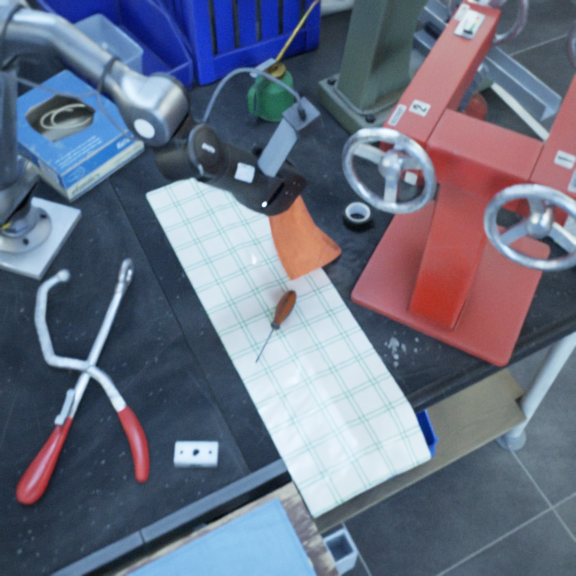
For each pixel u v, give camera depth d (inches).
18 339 45.64
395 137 33.59
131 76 34.69
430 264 42.46
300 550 37.94
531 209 33.47
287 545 38.08
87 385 43.84
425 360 45.29
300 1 59.92
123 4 62.18
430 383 44.38
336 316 47.02
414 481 65.56
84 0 60.62
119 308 47.14
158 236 50.73
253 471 40.89
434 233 40.37
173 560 37.53
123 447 41.57
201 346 45.58
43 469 39.92
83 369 43.56
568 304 47.98
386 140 33.89
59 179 50.90
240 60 60.46
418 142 35.65
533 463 73.95
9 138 41.43
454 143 35.42
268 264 49.38
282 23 60.51
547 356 62.67
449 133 35.83
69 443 41.65
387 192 37.02
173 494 40.02
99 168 52.79
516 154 35.05
